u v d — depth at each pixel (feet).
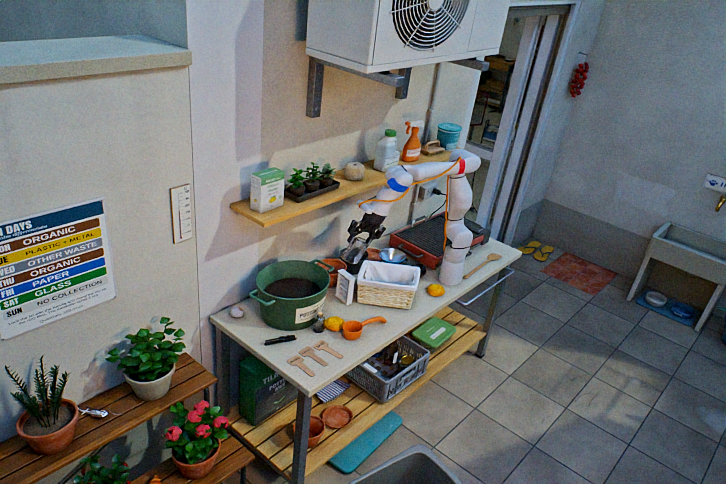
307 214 7.700
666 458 8.923
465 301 12.112
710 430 9.565
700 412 9.921
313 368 6.439
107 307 5.910
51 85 4.575
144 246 5.928
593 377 10.419
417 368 8.815
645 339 11.630
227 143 6.160
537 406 9.609
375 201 6.700
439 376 9.988
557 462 8.616
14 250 4.904
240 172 6.478
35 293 5.220
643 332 11.838
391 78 5.849
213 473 6.424
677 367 10.946
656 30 11.669
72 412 5.643
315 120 7.029
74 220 5.198
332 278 7.742
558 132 13.308
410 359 8.907
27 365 5.503
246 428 7.772
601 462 8.710
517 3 9.469
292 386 8.109
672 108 11.950
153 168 5.607
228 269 7.014
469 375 10.097
